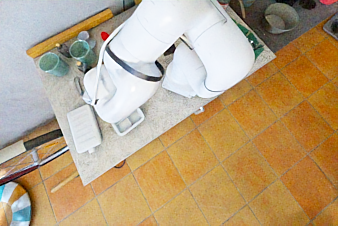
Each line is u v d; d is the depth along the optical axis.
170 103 0.712
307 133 1.487
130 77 0.282
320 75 1.651
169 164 1.436
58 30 0.800
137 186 1.390
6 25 0.648
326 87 1.612
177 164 1.434
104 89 0.344
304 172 1.393
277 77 1.655
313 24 0.862
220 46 0.267
